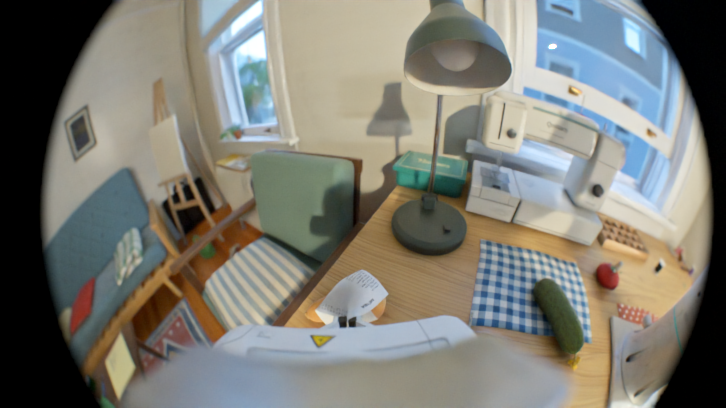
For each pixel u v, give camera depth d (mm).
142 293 624
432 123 615
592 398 79
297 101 803
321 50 605
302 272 613
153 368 437
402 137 697
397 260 349
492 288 281
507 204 384
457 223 384
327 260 563
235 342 97
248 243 1420
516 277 290
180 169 1056
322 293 298
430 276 316
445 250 346
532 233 373
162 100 772
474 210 432
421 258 349
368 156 814
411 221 396
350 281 238
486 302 263
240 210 795
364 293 222
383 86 610
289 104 832
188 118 1284
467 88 220
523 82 403
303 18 530
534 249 335
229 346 88
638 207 268
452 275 314
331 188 575
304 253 777
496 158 516
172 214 1315
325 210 617
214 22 582
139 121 787
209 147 1618
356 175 638
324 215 627
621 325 131
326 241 668
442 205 436
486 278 298
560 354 162
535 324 213
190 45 862
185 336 712
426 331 135
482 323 237
